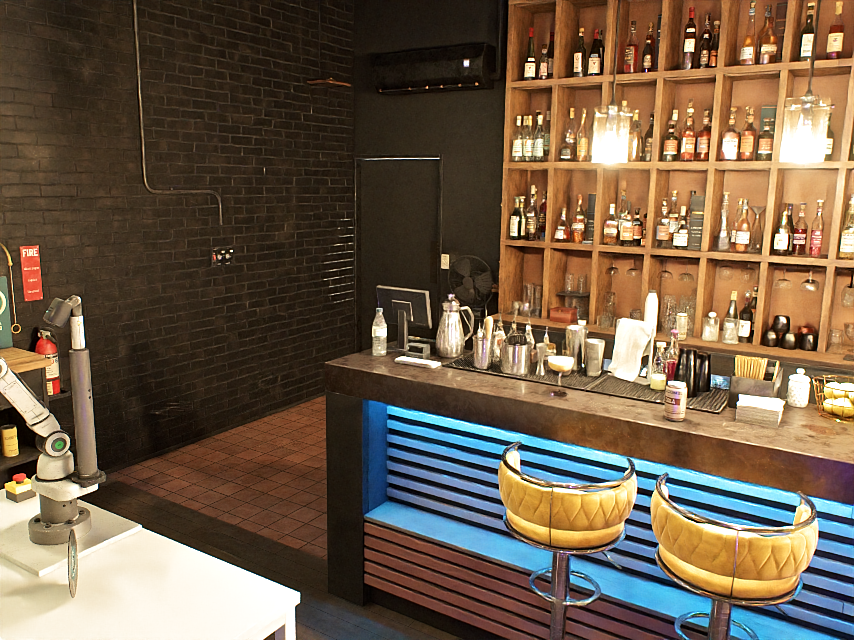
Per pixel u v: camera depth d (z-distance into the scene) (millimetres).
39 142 3903
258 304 5429
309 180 5749
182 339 4865
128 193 4395
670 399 2327
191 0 4622
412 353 3105
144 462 4696
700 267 4413
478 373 2899
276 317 5609
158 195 4577
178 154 4672
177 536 3730
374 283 6360
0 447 3793
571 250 5200
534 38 5116
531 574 2671
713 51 4309
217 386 5175
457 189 5687
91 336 4294
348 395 2995
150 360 4669
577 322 4923
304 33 5516
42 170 3934
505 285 5194
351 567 3134
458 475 2986
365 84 6017
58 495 2050
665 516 1961
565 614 2351
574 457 2686
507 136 4981
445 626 2965
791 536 1828
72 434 4261
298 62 5497
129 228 4429
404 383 2826
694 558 1887
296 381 5891
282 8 5295
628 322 2788
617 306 5075
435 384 2746
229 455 4836
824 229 4313
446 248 5823
